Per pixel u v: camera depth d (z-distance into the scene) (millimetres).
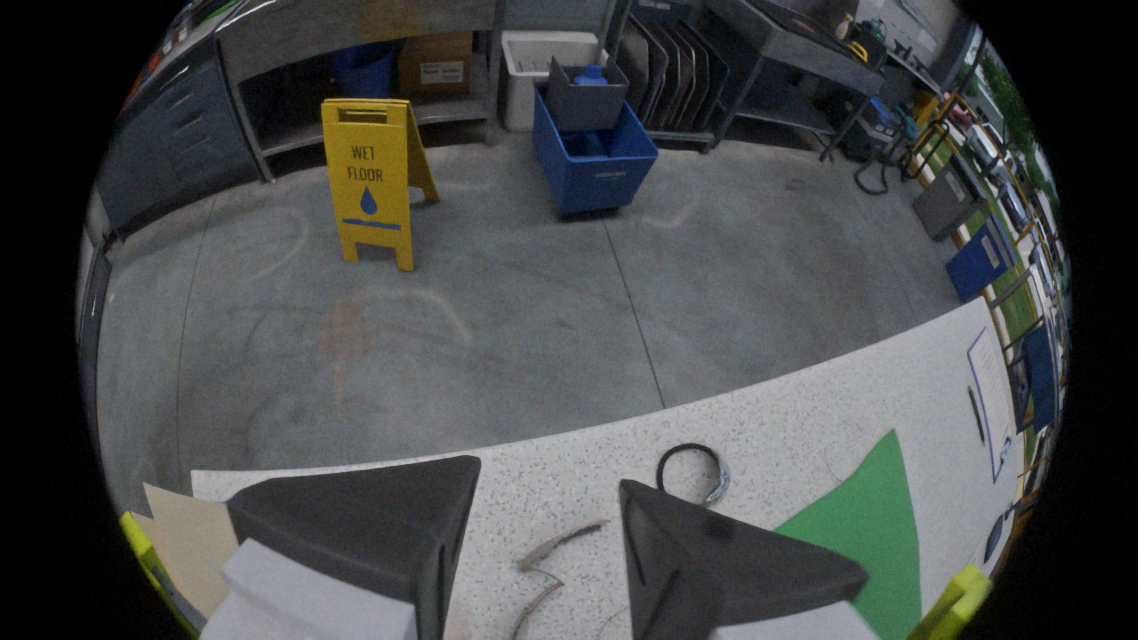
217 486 242
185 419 918
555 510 307
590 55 1790
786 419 379
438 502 56
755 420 372
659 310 1458
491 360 1267
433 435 1130
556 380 1277
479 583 269
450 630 244
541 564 285
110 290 941
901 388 429
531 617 262
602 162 1258
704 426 361
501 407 1207
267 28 765
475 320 1316
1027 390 1185
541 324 1352
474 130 1718
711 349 1427
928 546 326
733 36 1891
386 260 1352
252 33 741
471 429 1161
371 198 1121
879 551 318
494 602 263
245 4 706
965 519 350
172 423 888
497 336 1306
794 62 1446
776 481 347
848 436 382
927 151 4705
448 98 1510
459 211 1497
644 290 1484
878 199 2231
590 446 336
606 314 1412
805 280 1683
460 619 250
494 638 248
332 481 51
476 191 1555
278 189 1404
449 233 1446
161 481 763
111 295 936
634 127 1407
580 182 1328
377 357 1198
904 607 278
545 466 322
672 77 1620
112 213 828
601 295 1442
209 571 129
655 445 346
